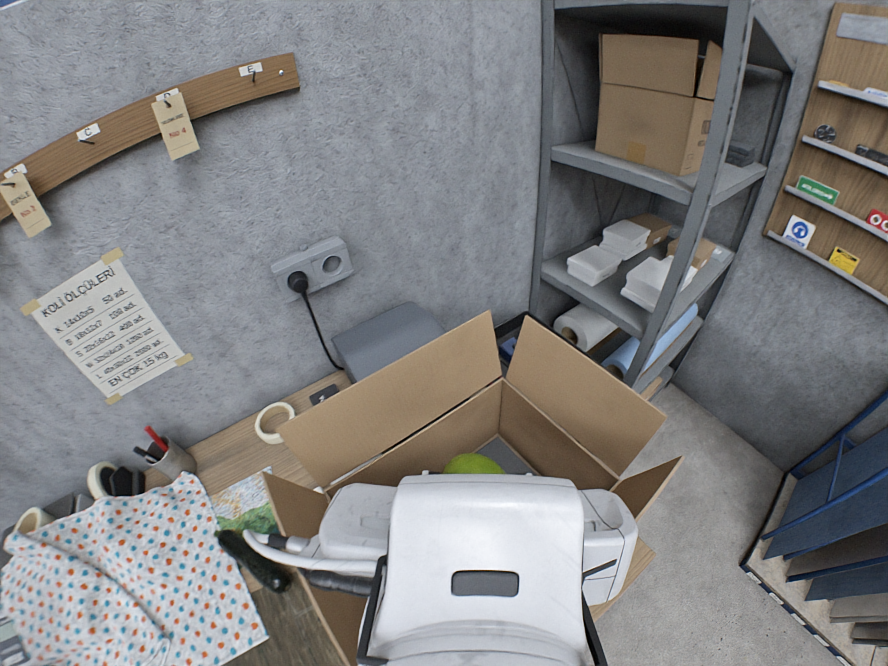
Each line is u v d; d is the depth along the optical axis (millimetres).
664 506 1169
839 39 383
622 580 144
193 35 281
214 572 431
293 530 269
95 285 374
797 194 722
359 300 733
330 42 398
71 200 292
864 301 644
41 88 190
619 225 999
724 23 347
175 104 304
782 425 1086
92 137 265
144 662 276
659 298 679
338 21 381
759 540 895
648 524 1128
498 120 660
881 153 436
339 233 616
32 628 228
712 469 1239
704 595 850
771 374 1088
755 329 1103
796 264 848
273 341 657
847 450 795
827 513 667
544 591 84
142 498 500
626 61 525
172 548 440
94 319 395
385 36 435
